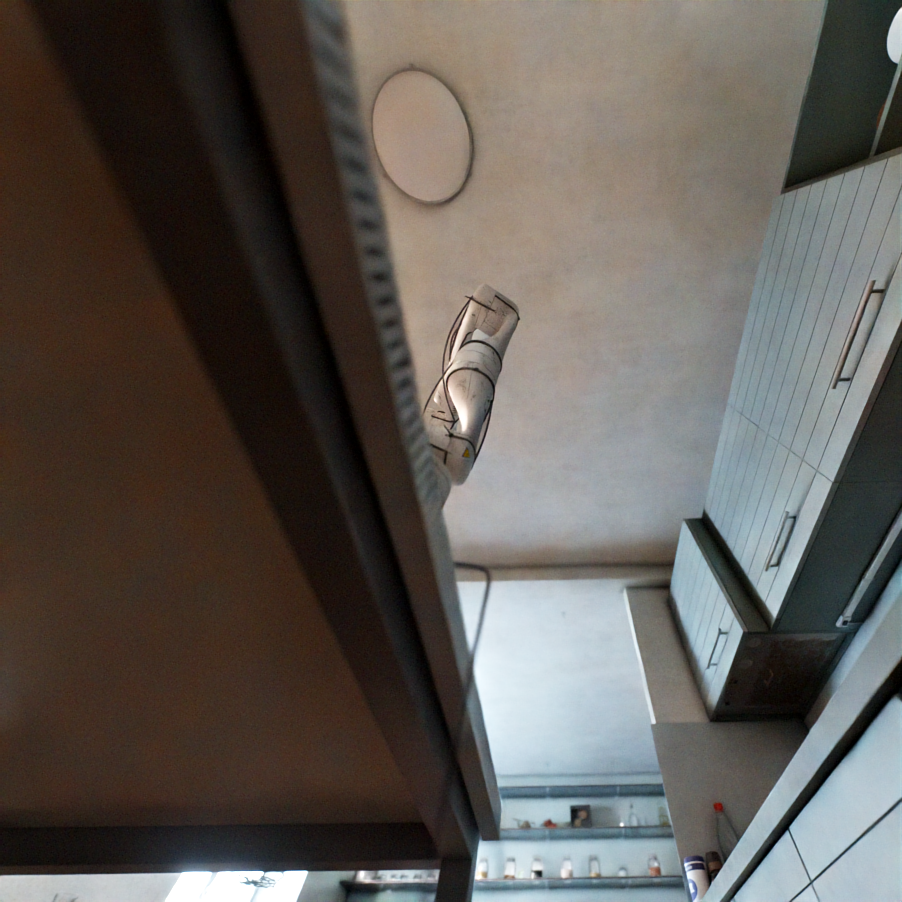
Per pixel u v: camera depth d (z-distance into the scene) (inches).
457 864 23.60
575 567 95.09
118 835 24.96
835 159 46.84
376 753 20.50
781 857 27.23
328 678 16.89
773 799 26.72
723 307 64.85
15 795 22.85
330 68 6.74
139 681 16.89
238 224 6.65
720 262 61.37
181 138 6.05
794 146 46.17
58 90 7.11
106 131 6.00
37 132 7.41
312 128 6.72
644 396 72.90
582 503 85.76
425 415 37.02
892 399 35.02
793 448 46.19
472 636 109.72
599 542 91.75
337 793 23.06
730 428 62.73
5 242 8.34
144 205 6.49
